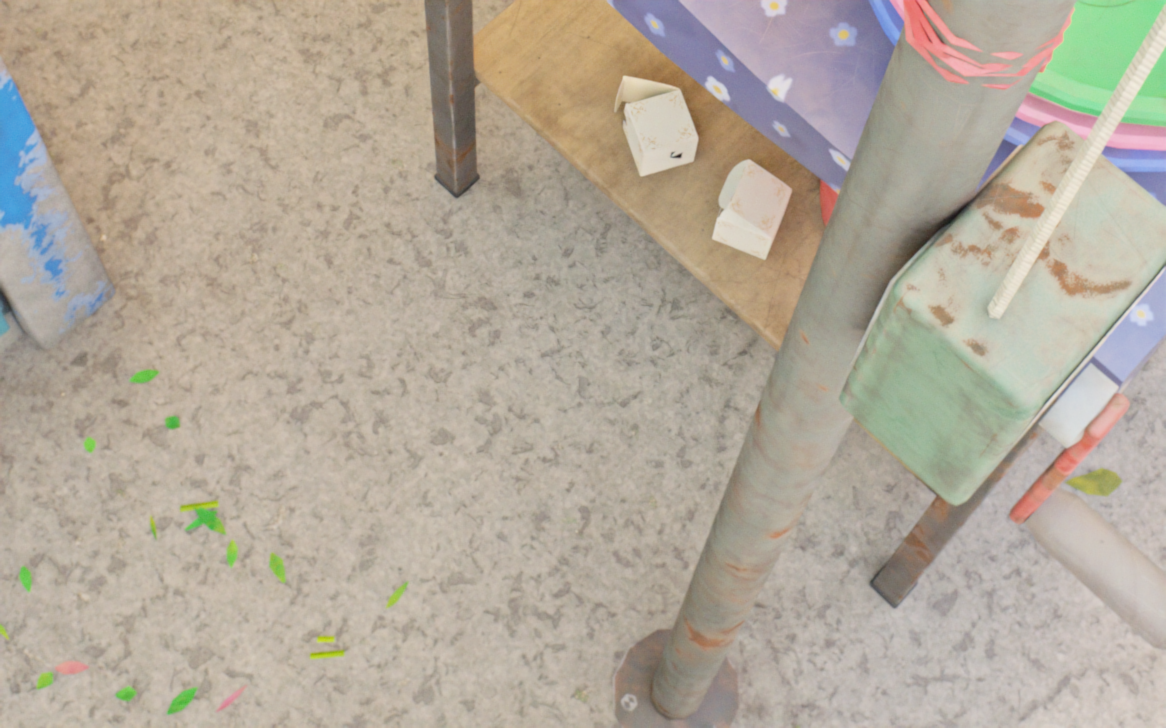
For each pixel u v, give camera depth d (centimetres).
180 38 203.3
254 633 176.3
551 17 181.8
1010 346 70.3
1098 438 76.6
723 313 195.1
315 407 186.5
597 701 176.5
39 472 181.1
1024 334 70.5
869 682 179.7
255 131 199.3
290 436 185.0
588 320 193.4
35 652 173.7
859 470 189.0
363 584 179.3
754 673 179.0
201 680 174.0
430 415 187.3
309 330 190.0
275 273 192.4
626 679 177.1
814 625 181.6
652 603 181.1
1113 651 183.2
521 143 201.6
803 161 127.0
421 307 192.3
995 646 182.4
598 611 180.2
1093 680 181.8
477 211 197.6
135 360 186.9
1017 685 180.9
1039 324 70.8
